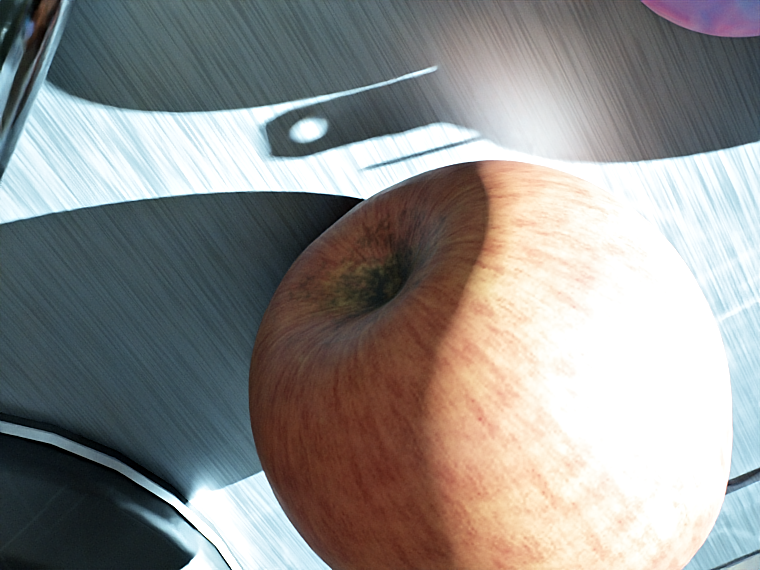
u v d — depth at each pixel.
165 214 0.167
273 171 0.164
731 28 0.130
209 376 0.181
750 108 0.165
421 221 0.137
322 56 0.156
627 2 0.155
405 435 0.119
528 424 0.116
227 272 0.172
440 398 0.118
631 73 0.161
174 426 0.186
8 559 0.172
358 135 0.162
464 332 0.119
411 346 0.121
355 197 0.167
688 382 0.122
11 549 0.171
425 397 0.118
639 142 0.166
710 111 0.164
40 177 0.162
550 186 0.132
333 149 0.163
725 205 0.172
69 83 0.156
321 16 0.153
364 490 0.123
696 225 0.174
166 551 0.181
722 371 0.129
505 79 0.160
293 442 0.130
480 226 0.126
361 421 0.122
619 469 0.118
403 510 0.121
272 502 0.195
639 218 0.134
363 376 0.123
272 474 0.138
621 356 0.118
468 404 0.117
